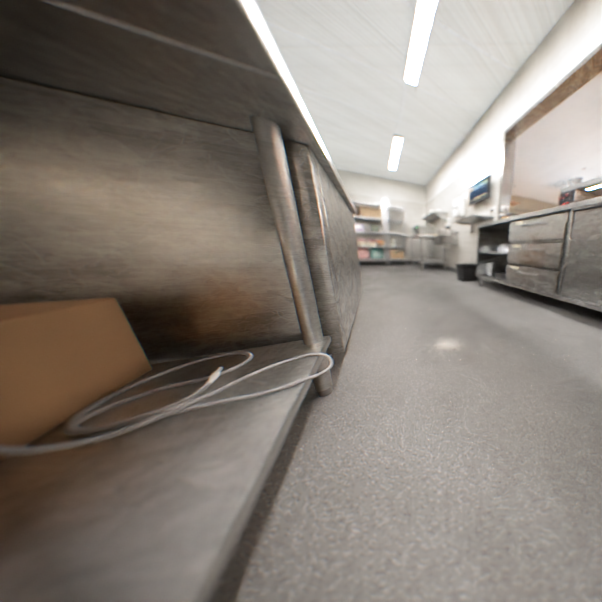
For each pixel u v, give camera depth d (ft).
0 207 0.915
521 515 0.937
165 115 1.062
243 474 0.638
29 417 0.722
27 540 0.488
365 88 6.052
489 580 0.750
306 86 6.033
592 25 3.584
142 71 0.808
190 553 0.473
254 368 1.188
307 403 1.575
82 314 0.895
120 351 1.014
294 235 1.284
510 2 3.876
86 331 0.900
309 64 5.300
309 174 1.405
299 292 1.369
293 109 1.012
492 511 0.949
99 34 0.668
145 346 1.242
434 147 9.458
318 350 1.412
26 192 0.935
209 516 0.538
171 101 0.975
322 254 1.566
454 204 9.284
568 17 3.966
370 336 2.793
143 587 0.425
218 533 0.507
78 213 1.014
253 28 0.639
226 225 1.275
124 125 1.012
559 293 3.857
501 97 6.071
